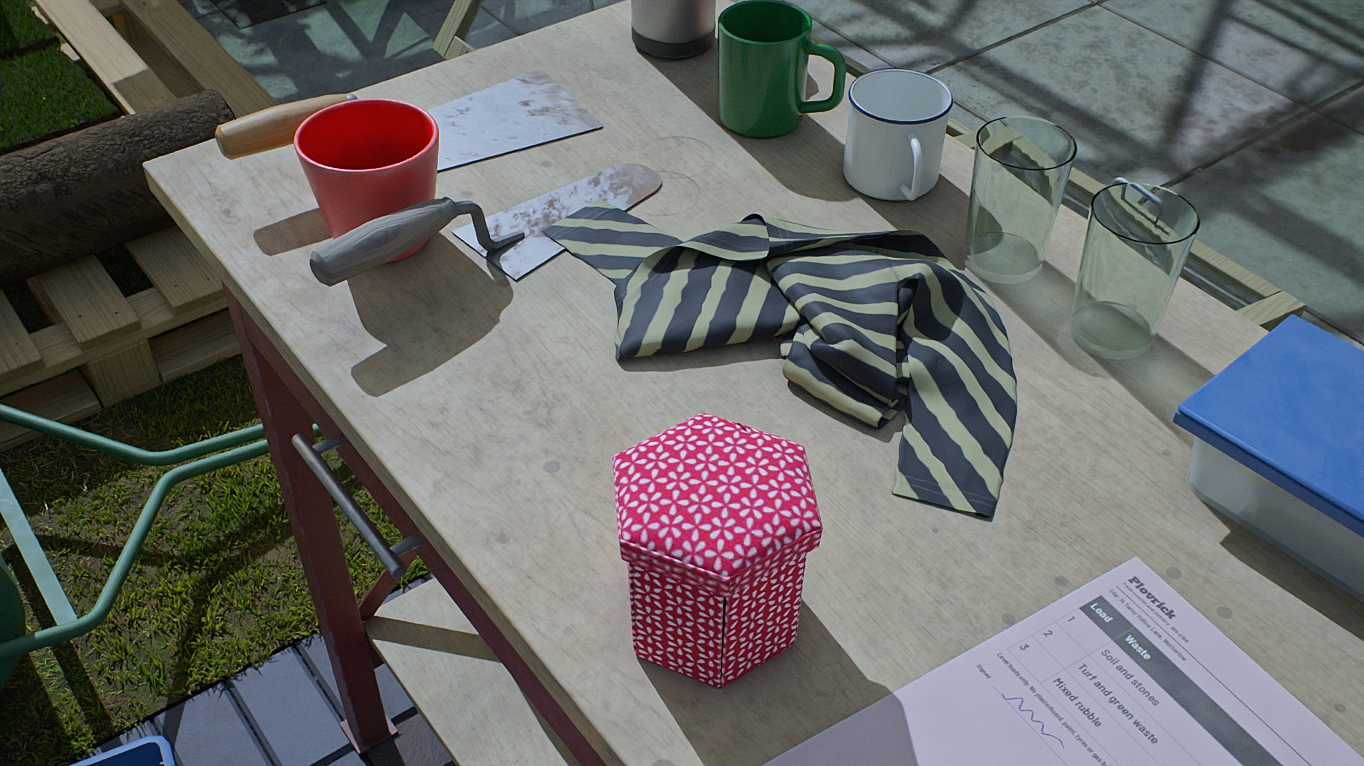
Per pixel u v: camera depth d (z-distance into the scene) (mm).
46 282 2192
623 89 1263
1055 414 944
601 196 1132
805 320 989
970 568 842
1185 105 2893
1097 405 951
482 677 1558
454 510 875
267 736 1738
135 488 2054
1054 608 818
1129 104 2894
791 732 754
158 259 2238
